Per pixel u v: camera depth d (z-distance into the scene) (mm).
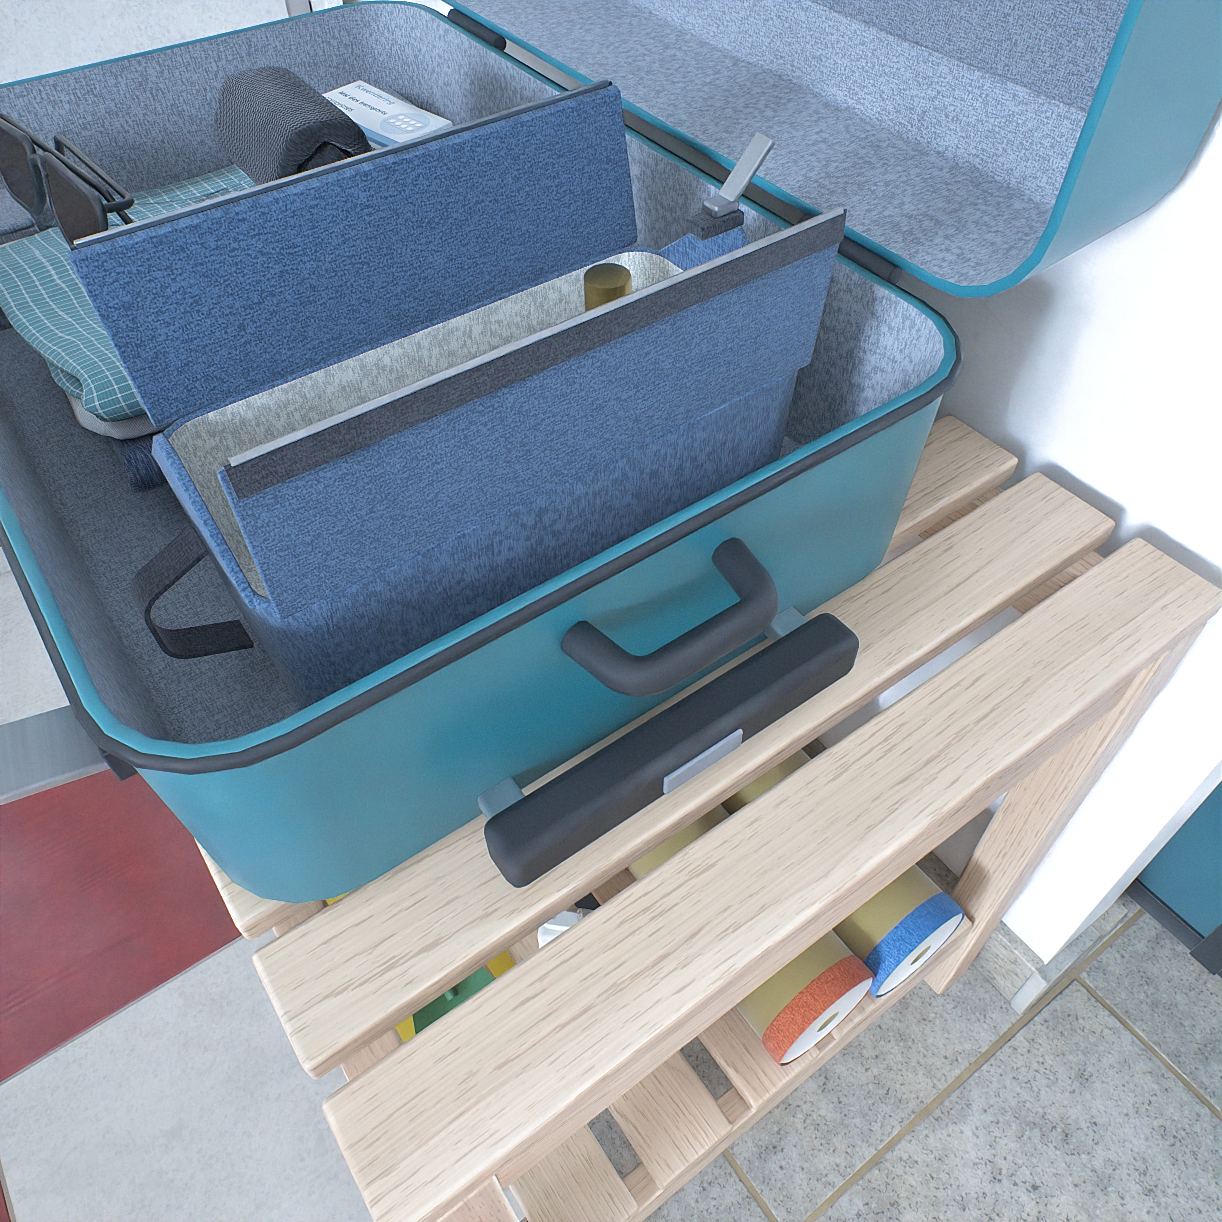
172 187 586
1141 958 863
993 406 568
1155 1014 832
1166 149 384
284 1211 748
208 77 642
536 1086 337
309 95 494
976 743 424
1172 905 853
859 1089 796
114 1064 818
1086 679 446
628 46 593
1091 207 374
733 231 416
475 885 385
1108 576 487
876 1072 805
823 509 398
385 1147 325
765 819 402
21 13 892
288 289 390
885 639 462
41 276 509
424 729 327
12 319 482
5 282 505
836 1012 650
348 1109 333
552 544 383
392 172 393
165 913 902
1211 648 523
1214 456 472
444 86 684
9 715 1050
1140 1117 782
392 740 320
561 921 672
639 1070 389
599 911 377
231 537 432
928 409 399
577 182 441
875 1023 830
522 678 343
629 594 350
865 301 446
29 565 329
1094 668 450
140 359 372
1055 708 436
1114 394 501
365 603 340
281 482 282
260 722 421
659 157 523
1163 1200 745
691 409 381
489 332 452
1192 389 466
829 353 480
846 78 527
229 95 505
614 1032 348
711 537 358
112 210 463
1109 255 469
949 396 592
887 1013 835
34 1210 752
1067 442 538
